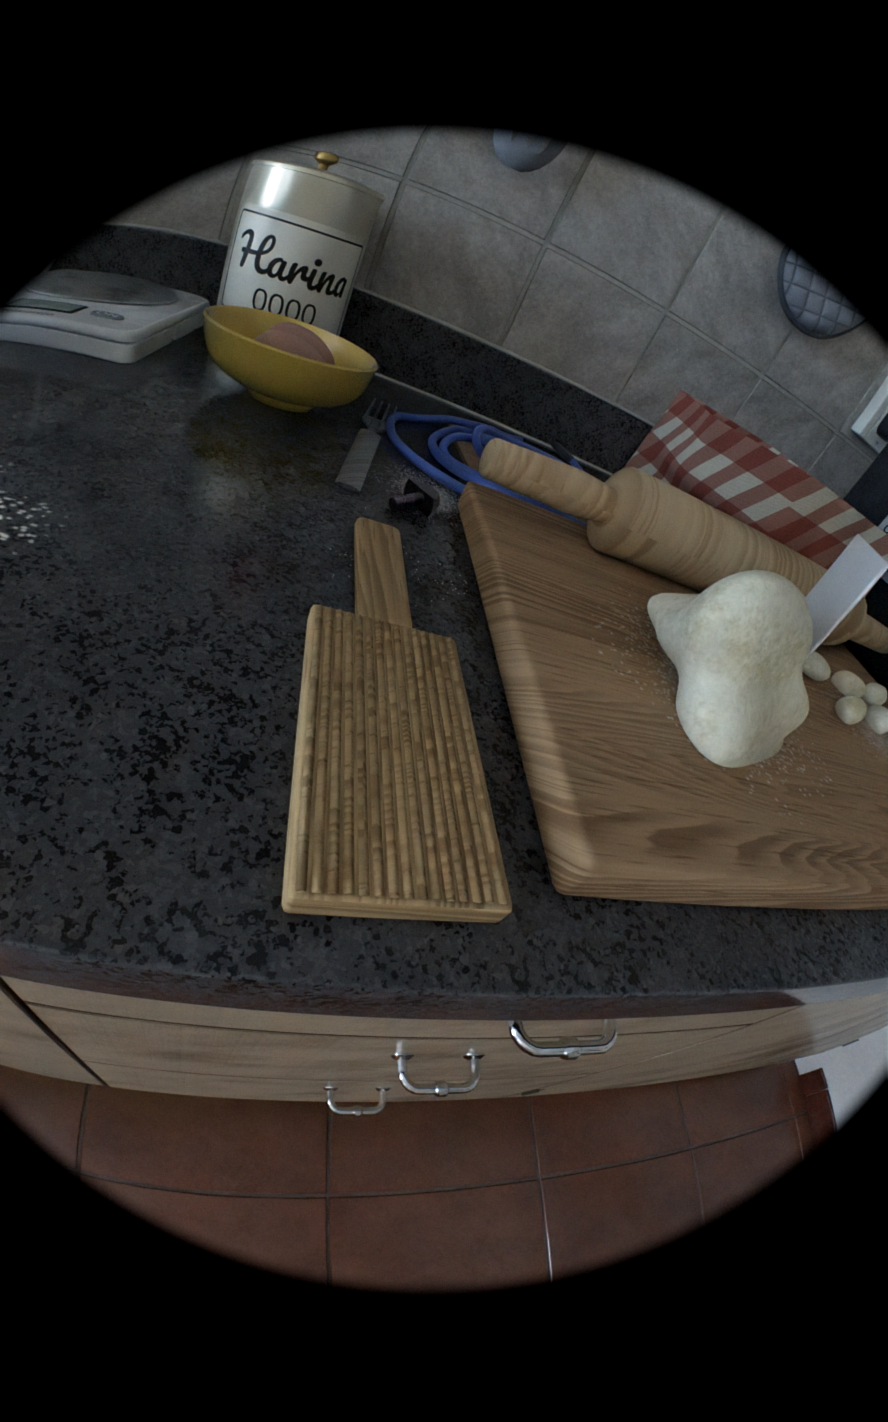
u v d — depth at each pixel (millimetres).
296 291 364
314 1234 637
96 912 104
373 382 487
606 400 555
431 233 435
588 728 185
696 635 195
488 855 142
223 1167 662
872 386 532
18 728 123
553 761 168
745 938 171
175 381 314
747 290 468
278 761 149
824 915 196
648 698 217
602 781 167
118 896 108
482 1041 360
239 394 336
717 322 495
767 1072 1100
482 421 538
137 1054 379
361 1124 774
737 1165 909
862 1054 988
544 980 133
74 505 191
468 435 432
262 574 206
